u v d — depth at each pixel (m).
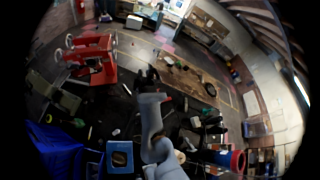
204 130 0.813
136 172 0.428
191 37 4.648
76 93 0.496
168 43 2.973
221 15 3.038
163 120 0.706
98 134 0.456
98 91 0.594
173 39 3.208
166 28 3.856
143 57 2.070
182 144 0.643
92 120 0.479
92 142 0.410
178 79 1.014
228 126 2.092
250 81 3.068
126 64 1.758
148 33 2.851
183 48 3.246
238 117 2.566
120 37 2.153
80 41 0.365
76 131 0.385
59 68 0.998
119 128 0.541
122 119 0.581
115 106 0.604
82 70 0.409
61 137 0.269
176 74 1.046
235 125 2.264
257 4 0.725
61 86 0.440
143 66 1.919
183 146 0.636
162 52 1.174
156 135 0.621
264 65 2.499
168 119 0.728
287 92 1.245
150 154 0.173
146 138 0.193
